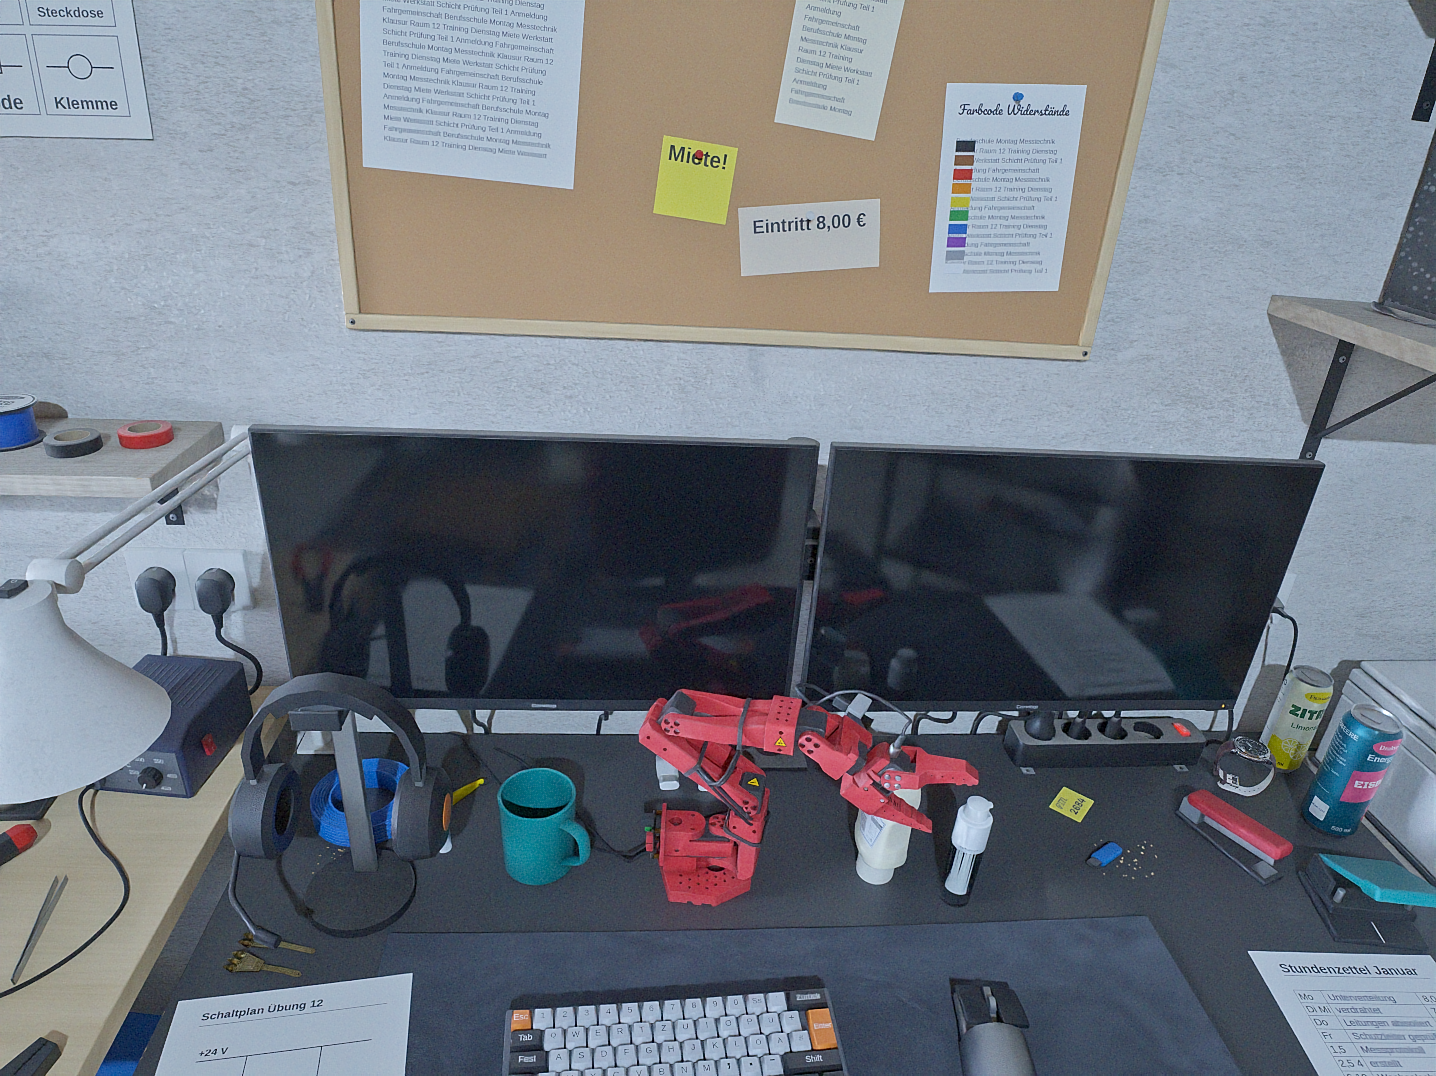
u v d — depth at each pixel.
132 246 0.899
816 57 0.865
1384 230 0.990
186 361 0.955
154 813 0.916
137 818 0.908
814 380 1.020
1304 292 1.016
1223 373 1.053
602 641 0.950
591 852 0.992
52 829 0.883
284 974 0.824
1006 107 0.896
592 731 1.214
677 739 0.888
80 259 0.900
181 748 0.909
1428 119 0.935
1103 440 1.080
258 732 0.813
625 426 1.027
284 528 0.866
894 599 0.954
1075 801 1.113
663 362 0.998
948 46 0.870
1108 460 0.901
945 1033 0.811
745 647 0.967
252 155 0.872
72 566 0.579
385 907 0.890
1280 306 0.998
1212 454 1.100
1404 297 0.982
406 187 0.890
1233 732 1.264
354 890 0.906
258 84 0.844
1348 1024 0.835
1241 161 0.945
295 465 0.838
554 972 0.846
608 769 1.119
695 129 0.887
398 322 0.942
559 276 0.940
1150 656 1.015
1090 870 1.009
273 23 0.822
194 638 1.105
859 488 0.894
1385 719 1.027
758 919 0.923
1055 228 0.954
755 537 0.909
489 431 0.848
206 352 0.953
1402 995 0.866
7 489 0.828
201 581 1.031
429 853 0.831
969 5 0.854
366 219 0.900
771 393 1.023
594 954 0.868
